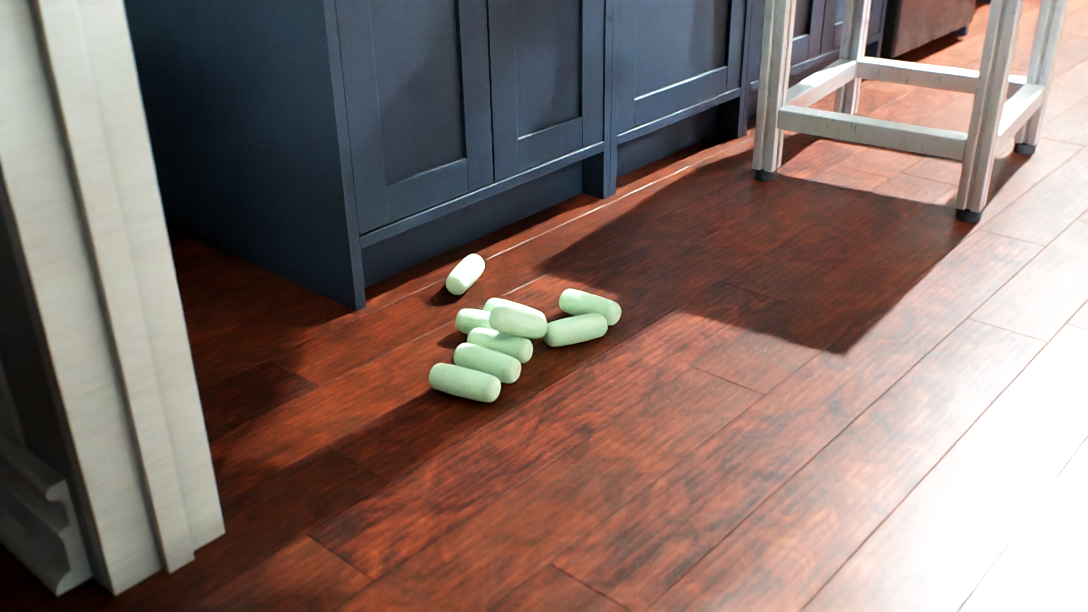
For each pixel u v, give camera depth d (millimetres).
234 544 1044
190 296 1541
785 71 1847
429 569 1008
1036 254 1633
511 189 1744
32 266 827
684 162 2034
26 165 801
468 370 1267
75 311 866
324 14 1302
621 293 1531
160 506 975
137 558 986
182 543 1008
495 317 1318
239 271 1616
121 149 855
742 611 952
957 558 1012
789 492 1107
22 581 1000
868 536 1042
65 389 880
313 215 1477
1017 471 1134
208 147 1603
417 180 1509
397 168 1483
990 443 1182
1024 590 971
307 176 1453
